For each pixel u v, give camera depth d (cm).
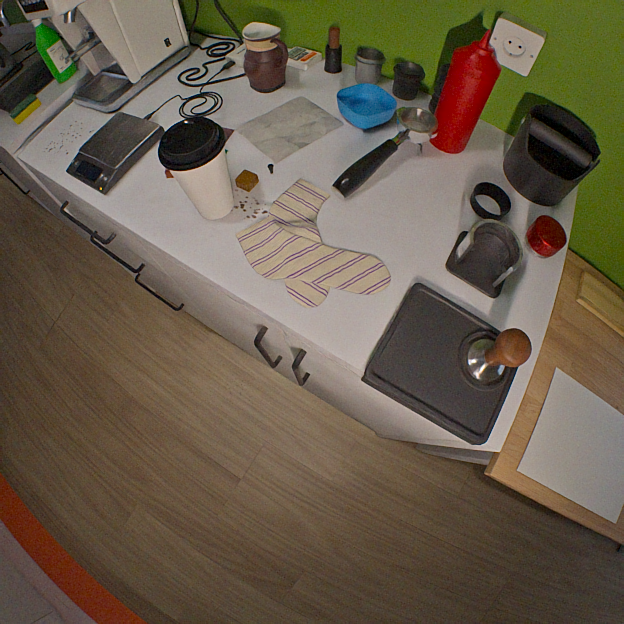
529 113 44.3
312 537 113.2
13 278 145.8
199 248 48.1
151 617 98.6
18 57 80.4
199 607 101.9
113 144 52.1
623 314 63.5
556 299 65.9
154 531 111.6
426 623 100.5
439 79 52.0
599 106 40.0
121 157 50.8
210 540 111.7
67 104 68.5
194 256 47.7
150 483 117.8
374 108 57.5
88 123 59.2
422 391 41.6
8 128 62.1
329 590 106.2
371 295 46.0
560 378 60.1
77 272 146.3
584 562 104.4
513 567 106.8
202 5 61.7
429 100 60.0
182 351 134.8
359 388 54.5
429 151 54.9
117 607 98.6
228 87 60.9
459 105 44.6
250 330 66.9
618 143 42.8
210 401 128.8
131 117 54.5
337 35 53.7
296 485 119.5
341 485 119.7
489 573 106.6
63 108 68.2
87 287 143.7
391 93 60.3
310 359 56.3
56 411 124.9
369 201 50.9
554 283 47.2
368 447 124.2
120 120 54.4
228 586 105.7
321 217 49.8
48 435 121.2
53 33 53.5
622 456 54.3
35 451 118.4
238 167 53.1
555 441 56.1
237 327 74.7
